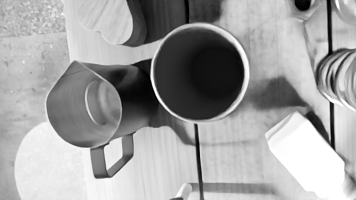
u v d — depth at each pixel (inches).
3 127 47.13
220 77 11.91
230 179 12.58
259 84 11.90
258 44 11.71
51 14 43.60
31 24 44.26
